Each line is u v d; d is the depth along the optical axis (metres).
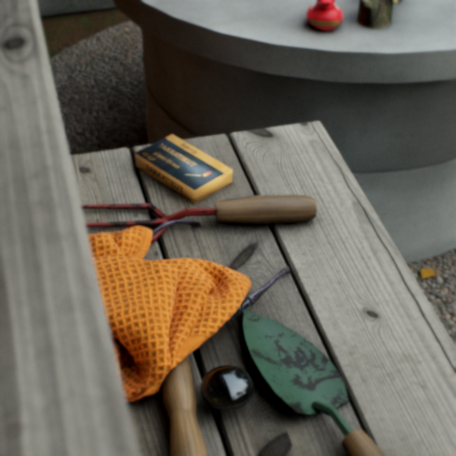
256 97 2.153
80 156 1.270
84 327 0.309
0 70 0.437
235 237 1.141
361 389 0.957
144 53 2.493
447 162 2.252
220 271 1.022
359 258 1.111
